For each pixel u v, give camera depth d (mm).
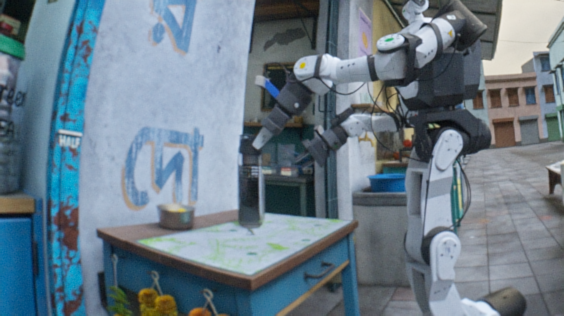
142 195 642
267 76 2848
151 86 766
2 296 205
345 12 2603
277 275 498
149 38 782
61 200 378
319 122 2299
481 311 958
